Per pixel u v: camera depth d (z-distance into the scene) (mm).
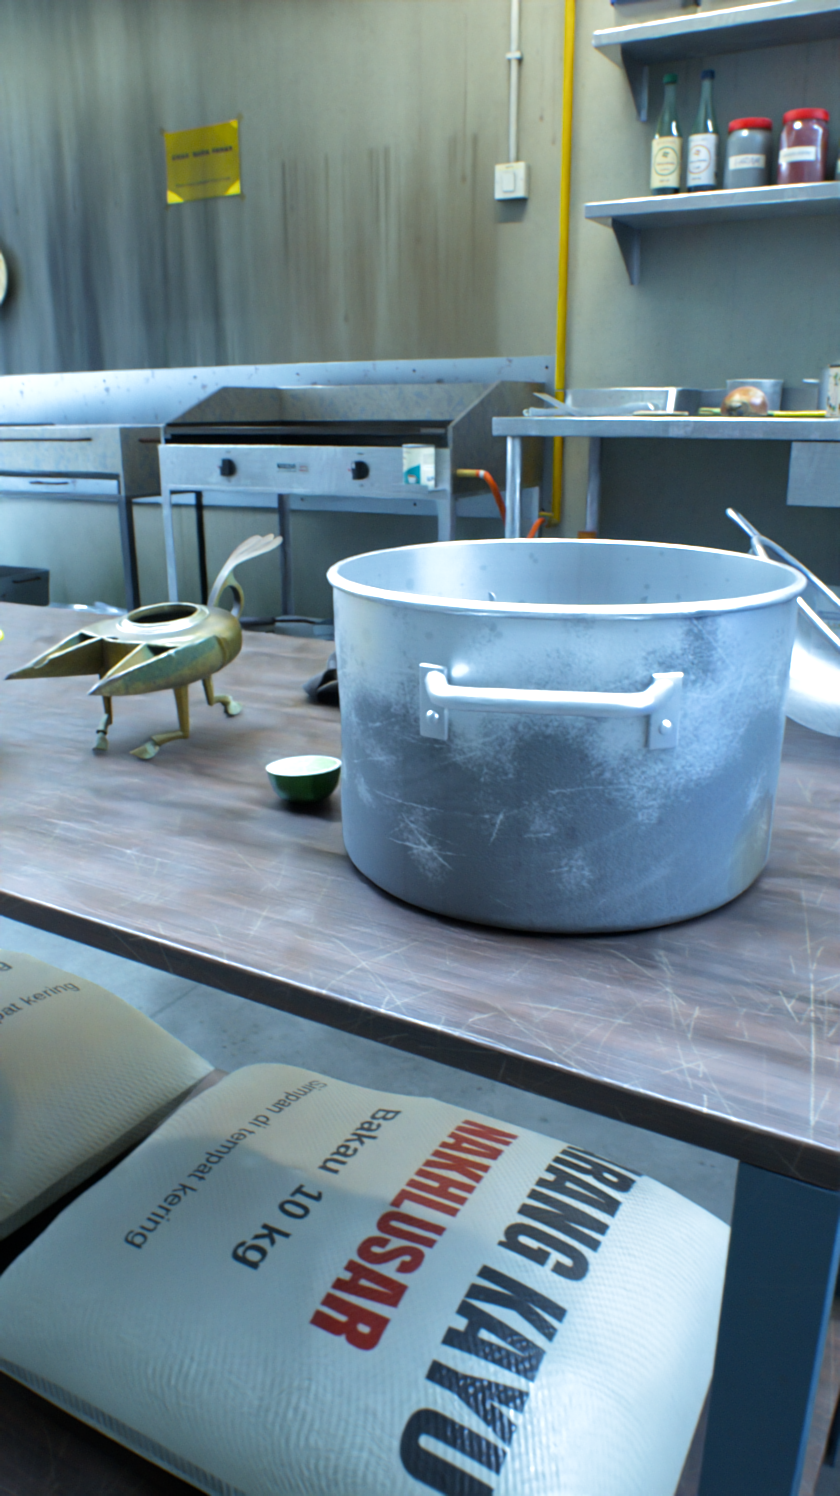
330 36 2963
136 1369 657
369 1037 366
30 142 3607
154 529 3792
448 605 378
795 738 655
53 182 3598
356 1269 673
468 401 3006
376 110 2955
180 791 570
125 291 3568
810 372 2582
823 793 561
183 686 616
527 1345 619
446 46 2808
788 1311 311
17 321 3854
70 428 3097
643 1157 1257
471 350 3005
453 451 2495
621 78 2612
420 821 415
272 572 3578
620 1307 665
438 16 2796
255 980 387
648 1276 694
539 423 2330
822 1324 307
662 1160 1251
